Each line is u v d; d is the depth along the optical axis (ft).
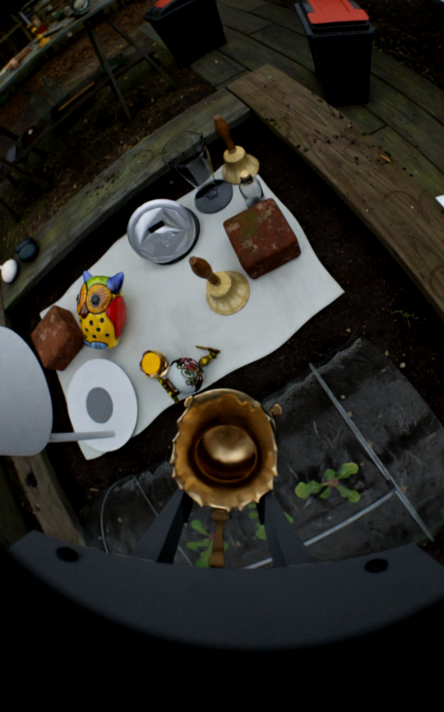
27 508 3.692
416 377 1.603
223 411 0.540
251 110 2.219
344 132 1.918
